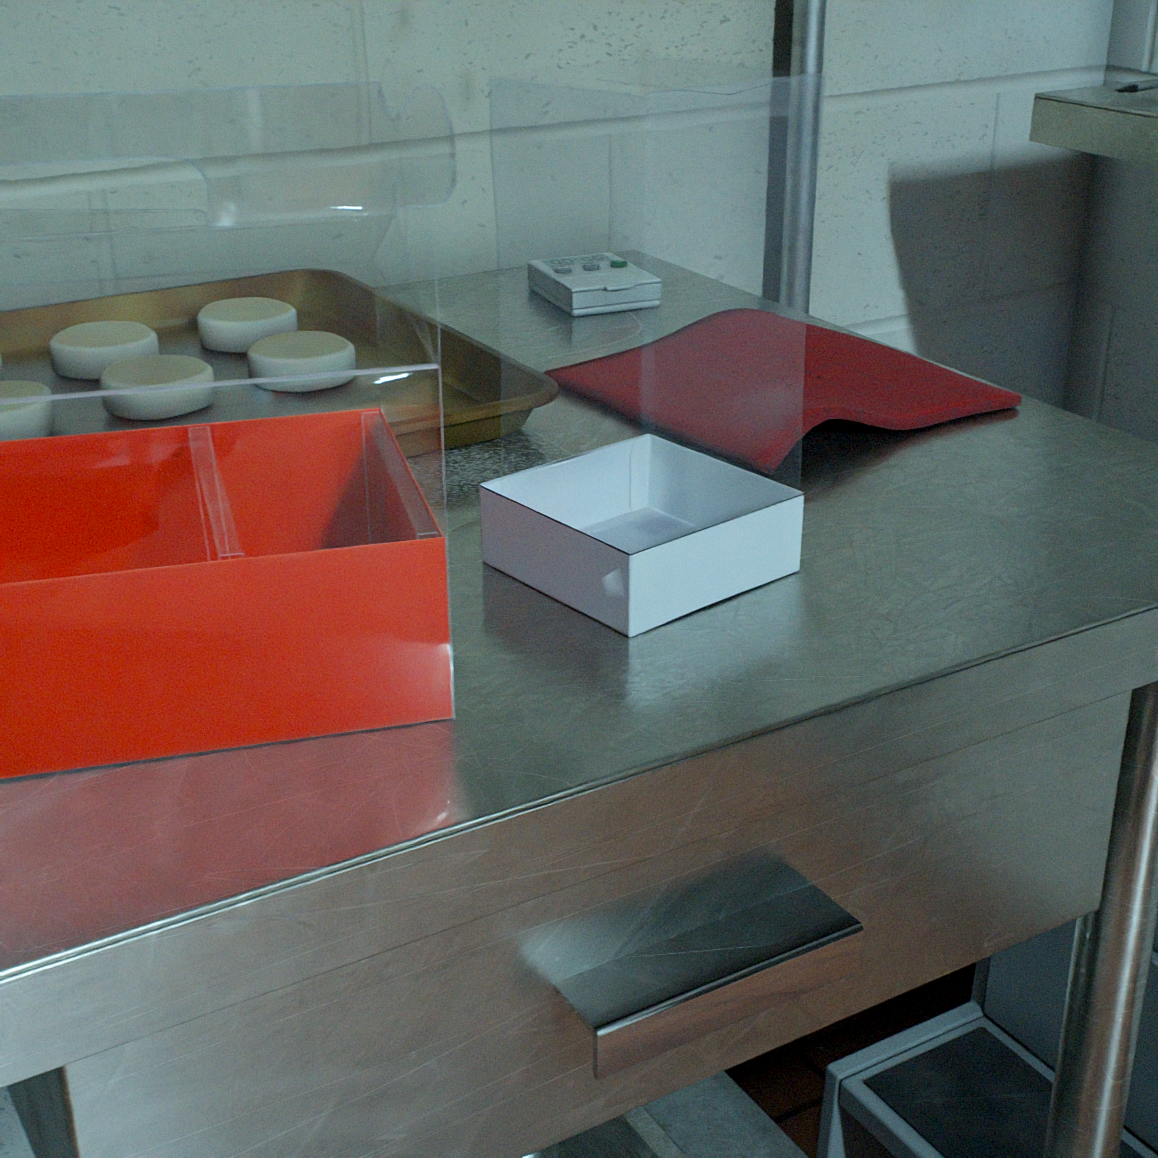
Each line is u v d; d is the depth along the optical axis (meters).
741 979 0.651
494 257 1.262
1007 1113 1.413
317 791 0.575
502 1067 0.648
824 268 1.432
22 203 1.071
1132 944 0.886
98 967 0.504
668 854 0.654
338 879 0.539
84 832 0.553
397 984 0.605
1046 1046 1.465
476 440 0.890
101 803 0.569
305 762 0.593
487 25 1.192
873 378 0.971
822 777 0.642
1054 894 0.800
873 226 1.443
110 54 1.066
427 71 1.181
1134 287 1.542
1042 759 0.756
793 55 1.297
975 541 0.770
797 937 0.671
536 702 0.632
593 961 0.653
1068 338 1.621
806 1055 1.775
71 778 0.585
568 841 0.585
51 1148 0.620
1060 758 0.762
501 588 0.726
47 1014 0.501
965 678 0.665
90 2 1.049
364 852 0.542
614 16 1.241
